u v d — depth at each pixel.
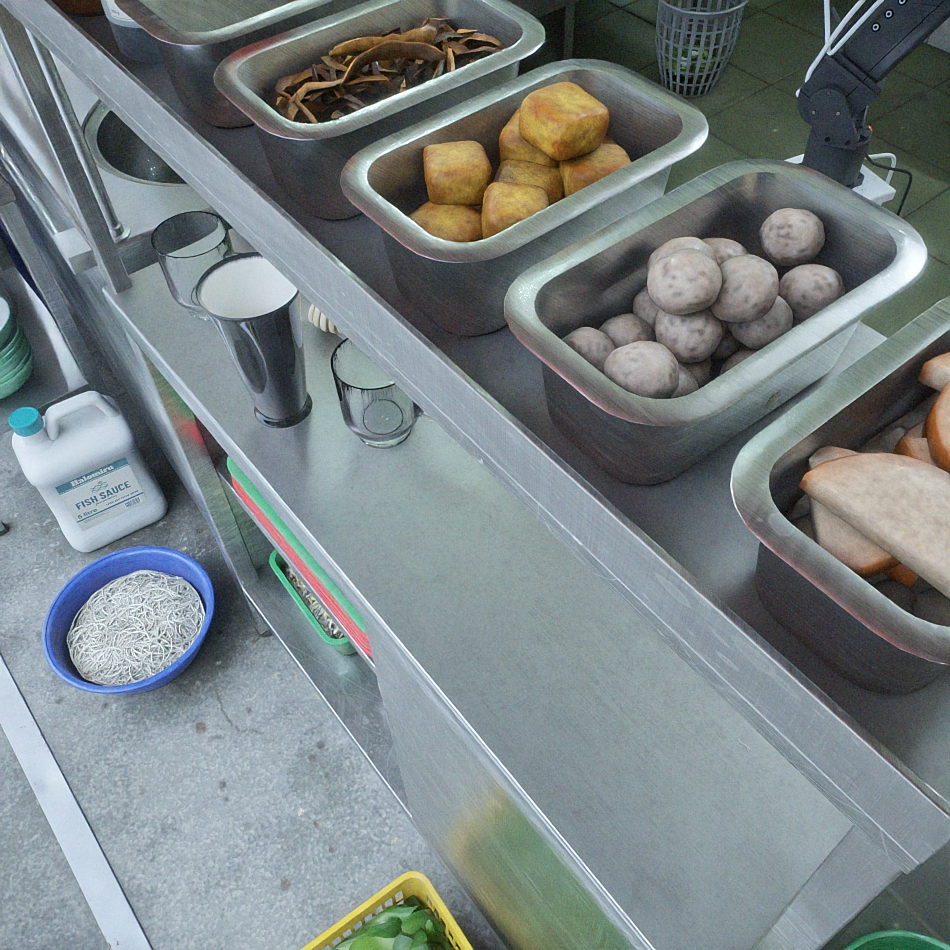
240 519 1.378
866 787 0.306
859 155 0.989
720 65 2.513
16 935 1.307
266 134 0.508
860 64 0.914
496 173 0.469
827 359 0.421
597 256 0.400
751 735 0.680
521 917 0.941
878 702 0.338
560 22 2.463
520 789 0.661
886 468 0.316
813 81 0.938
